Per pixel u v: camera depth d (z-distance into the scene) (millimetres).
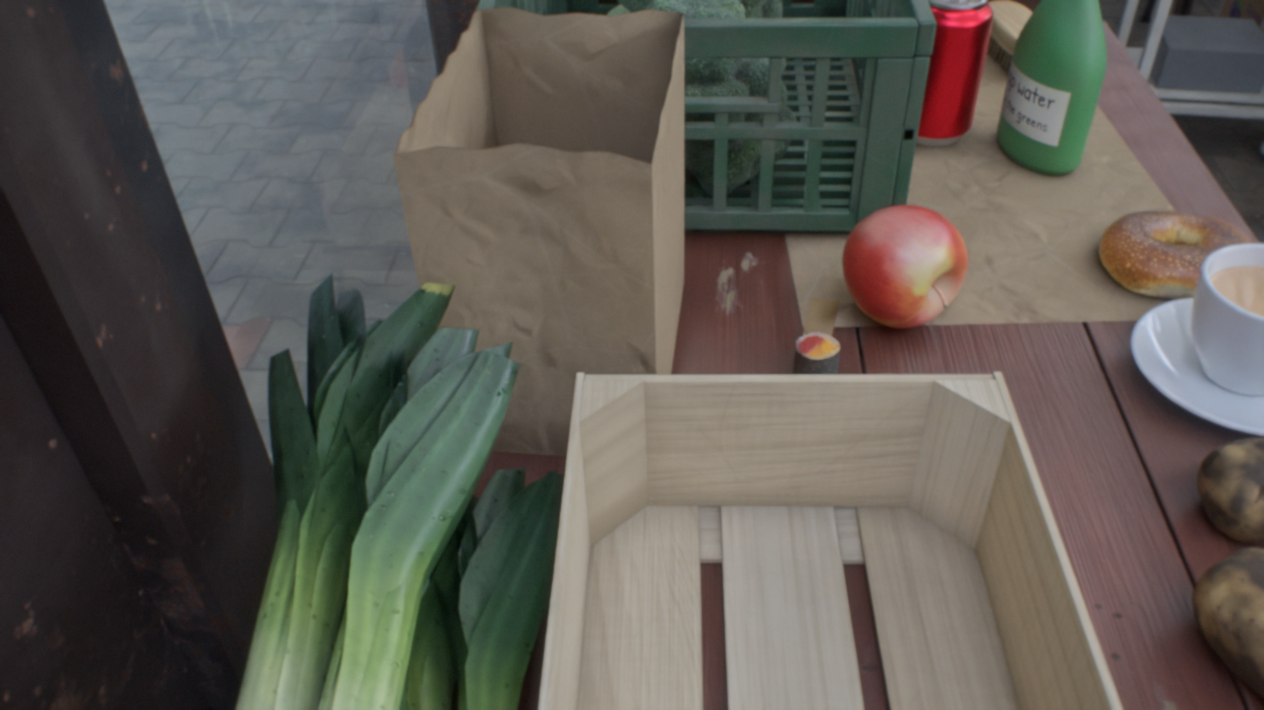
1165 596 529
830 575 536
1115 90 955
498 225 528
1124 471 595
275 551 401
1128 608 524
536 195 517
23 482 430
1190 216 751
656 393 523
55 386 441
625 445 533
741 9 807
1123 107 929
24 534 432
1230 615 473
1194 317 624
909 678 489
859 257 666
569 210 516
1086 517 570
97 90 459
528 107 670
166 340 484
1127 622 517
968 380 510
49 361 431
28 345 426
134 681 517
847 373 667
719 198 765
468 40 612
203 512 523
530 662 511
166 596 532
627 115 663
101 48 462
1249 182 2433
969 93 852
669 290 608
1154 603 526
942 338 691
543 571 488
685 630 513
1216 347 610
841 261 762
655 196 511
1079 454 606
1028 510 462
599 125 666
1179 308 684
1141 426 622
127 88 483
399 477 400
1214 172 2472
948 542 550
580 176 502
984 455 509
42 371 435
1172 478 590
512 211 523
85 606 475
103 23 463
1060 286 730
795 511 570
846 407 524
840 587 530
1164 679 493
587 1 1078
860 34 675
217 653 563
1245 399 626
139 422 462
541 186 513
